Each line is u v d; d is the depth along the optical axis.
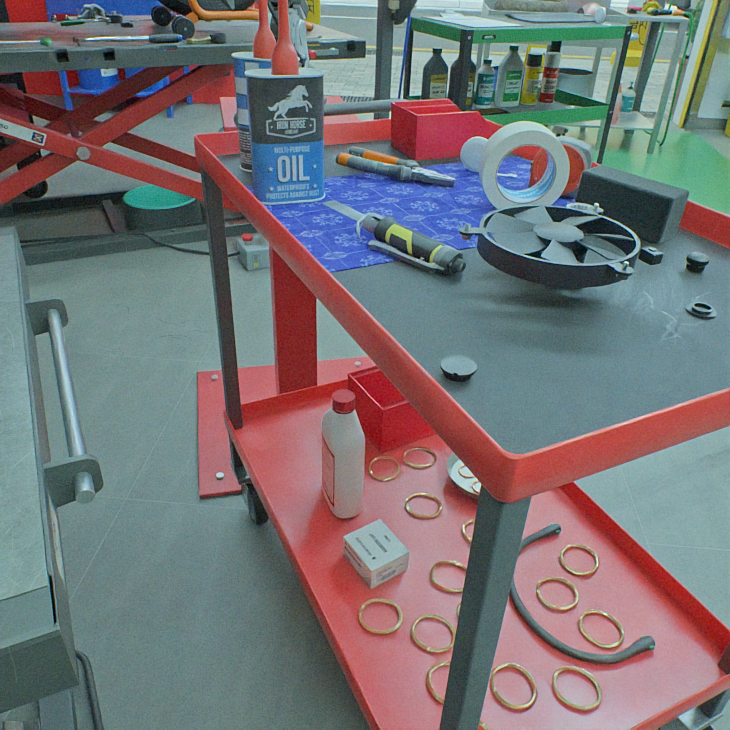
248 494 1.446
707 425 0.523
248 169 1.044
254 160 0.892
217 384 1.930
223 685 1.177
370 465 1.310
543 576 1.102
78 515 1.504
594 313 0.684
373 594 1.062
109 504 1.536
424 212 0.912
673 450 1.764
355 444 1.109
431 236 0.840
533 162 0.971
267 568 1.396
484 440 0.456
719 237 0.856
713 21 4.477
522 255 0.656
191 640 1.250
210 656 1.224
